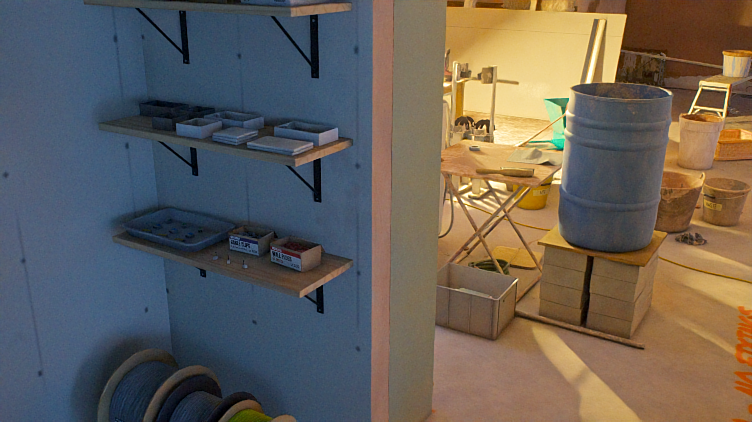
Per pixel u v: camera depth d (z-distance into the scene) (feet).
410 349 8.935
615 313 11.748
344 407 7.460
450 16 29.136
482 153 13.632
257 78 6.863
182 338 8.573
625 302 11.609
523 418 9.771
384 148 6.563
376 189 6.576
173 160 7.799
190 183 7.757
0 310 6.752
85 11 6.933
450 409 9.957
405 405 9.107
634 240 11.508
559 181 19.926
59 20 6.723
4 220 6.624
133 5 6.304
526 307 12.832
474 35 28.620
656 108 10.846
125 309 8.016
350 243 6.818
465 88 28.829
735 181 17.036
